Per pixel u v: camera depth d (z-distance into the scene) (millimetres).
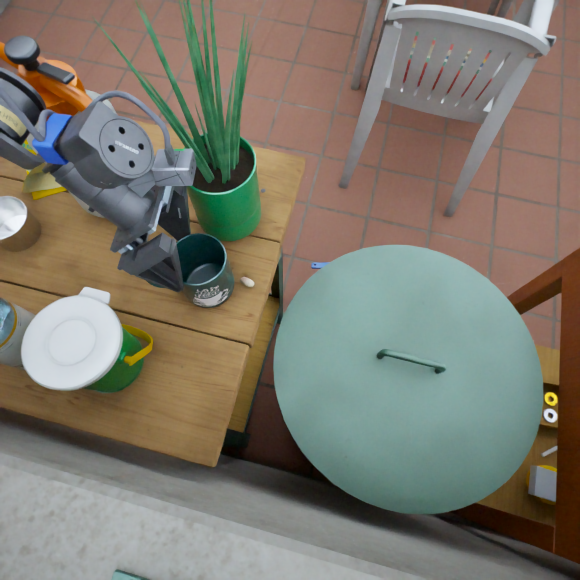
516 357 707
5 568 272
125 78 1994
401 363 694
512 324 729
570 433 732
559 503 716
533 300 1011
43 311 519
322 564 275
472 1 2212
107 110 386
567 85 2006
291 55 2058
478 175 1815
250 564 275
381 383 684
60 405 604
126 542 278
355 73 1901
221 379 619
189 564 274
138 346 619
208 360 629
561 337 828
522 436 664
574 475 696
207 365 626
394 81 1344
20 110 364
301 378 691
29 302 659
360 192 1777
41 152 396
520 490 1155
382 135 1887
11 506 285
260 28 2124
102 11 2156
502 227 1723
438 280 756
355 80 1935
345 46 2084
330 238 1697
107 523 282
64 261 685
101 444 725
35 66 492
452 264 771
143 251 492
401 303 736
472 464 646
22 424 691
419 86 1315
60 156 425
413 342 708
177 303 661
